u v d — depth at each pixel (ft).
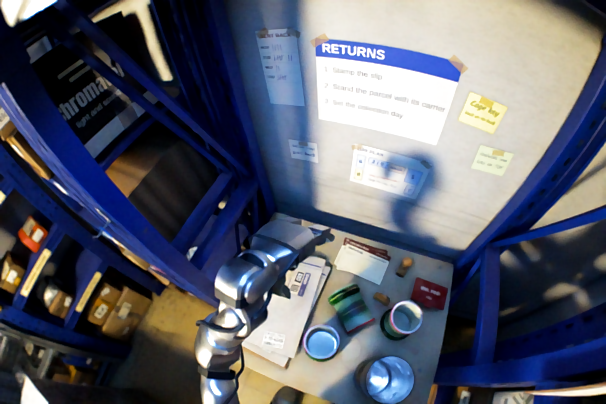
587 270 1.746
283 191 3.040
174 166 2.062
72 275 3.383
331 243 2.623
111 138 1.354
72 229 2.857
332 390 1.802
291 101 1.903
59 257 3.577
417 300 2.141
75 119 1.041
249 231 3.690
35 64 0.653
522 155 1.379
